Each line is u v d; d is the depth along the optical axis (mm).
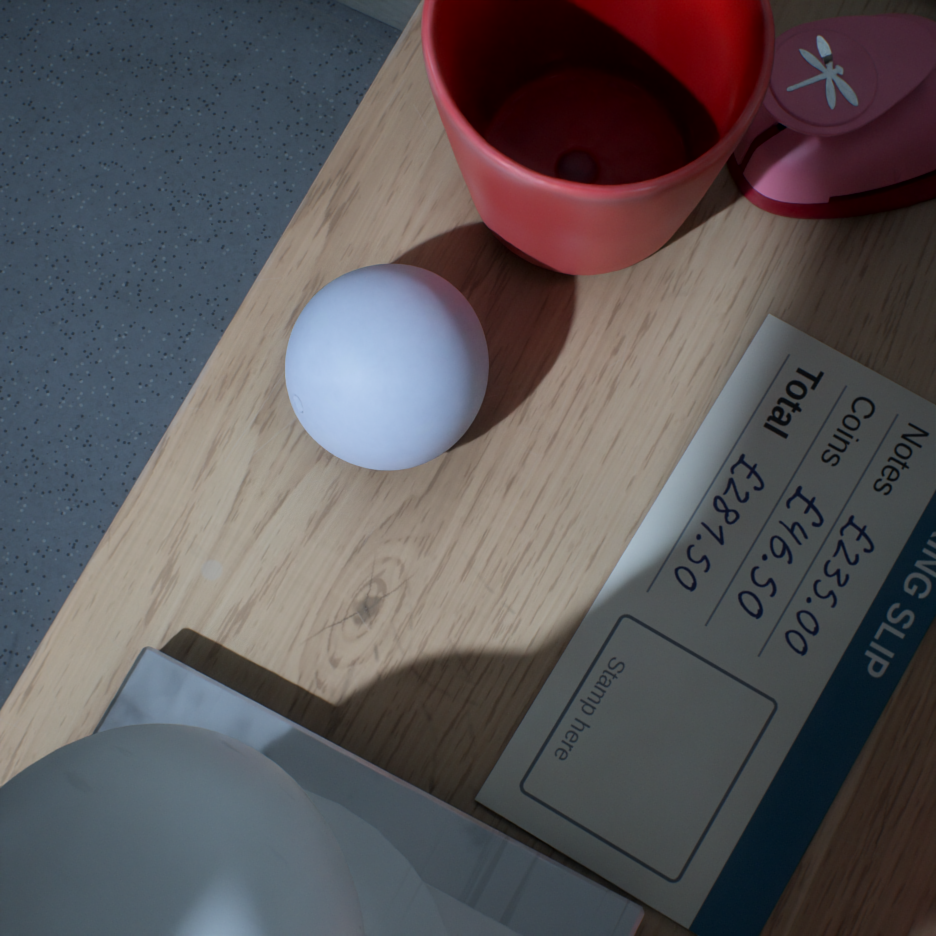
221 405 697
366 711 665
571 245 668
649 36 703
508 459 691
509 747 660
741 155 712
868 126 687
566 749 660
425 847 635
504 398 698
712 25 670
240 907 356
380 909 555
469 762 660
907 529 683
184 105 1548
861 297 710
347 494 688
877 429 694
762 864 649
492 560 681
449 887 631
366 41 1564
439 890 626
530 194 628
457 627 674
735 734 662
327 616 675
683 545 681
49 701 666
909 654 670
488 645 672
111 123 1543
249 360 702
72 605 676
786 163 697
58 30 1567
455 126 625
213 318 1495
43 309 1496
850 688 666
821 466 689
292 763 643
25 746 661
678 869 648
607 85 726
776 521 684
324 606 676
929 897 647
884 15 702
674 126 720
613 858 649
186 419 696
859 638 671
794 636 672
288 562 680
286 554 681
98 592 677
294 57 1560
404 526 684
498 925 623
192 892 353
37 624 1424
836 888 648
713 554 680
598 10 701
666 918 645
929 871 650
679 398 698
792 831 652
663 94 720
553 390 699
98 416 1471
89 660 670
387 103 732
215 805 363
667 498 686
